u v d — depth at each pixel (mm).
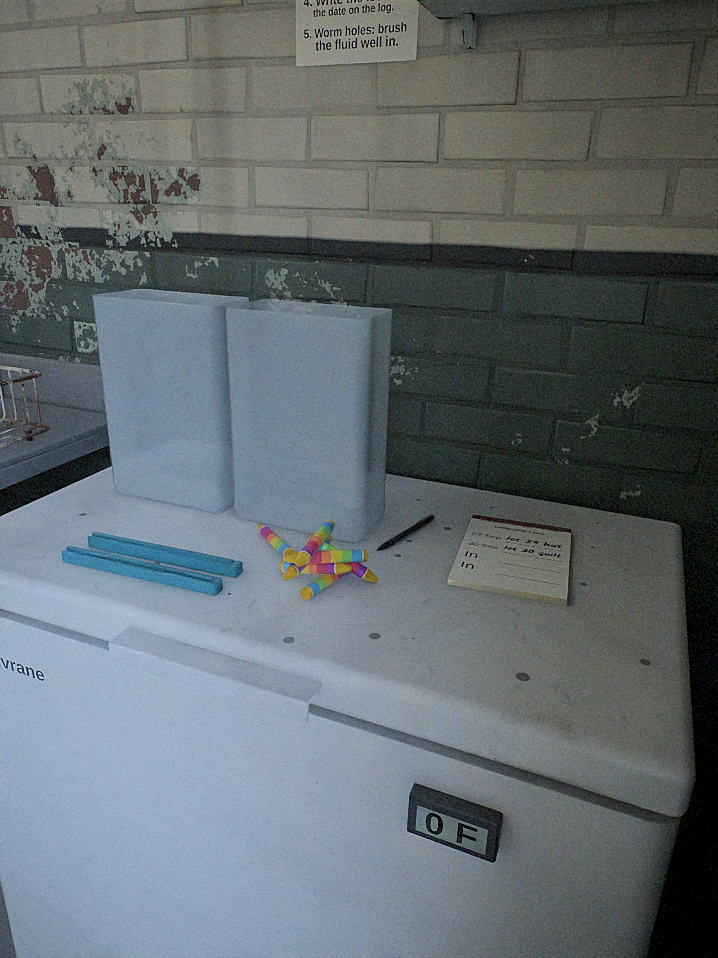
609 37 934
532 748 616
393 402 1229
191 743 804
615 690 660
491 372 1146
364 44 1048
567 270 1049
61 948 1088
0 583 839
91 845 958
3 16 1280
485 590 825
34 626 848
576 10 938
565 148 994
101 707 848
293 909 831
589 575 868
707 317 995
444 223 1093
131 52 1203
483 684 663
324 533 816
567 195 1014
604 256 1021
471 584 828
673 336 1020
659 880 627
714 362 1011
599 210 1004
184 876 897
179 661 716
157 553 868
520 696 648
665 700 649
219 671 702
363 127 1093
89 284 1408
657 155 954
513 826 659
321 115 1116
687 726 620
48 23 1250
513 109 1006
